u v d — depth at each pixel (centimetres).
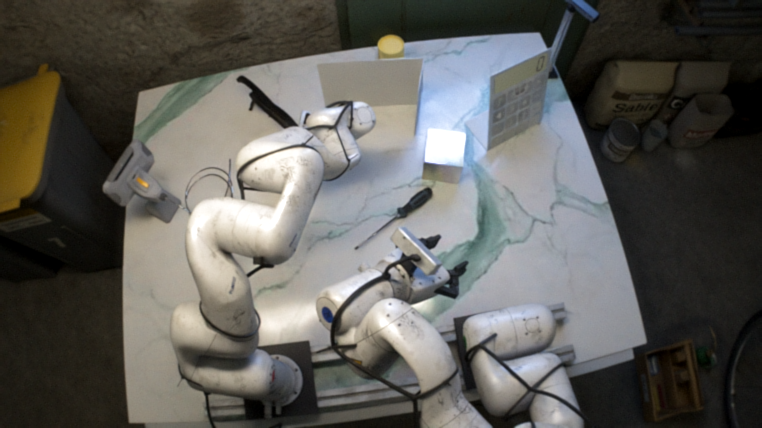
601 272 120.3
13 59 132.0
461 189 131.1
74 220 145.1
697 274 188.4
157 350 116.5
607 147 207.8
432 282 79.0
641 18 167.7
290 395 106.5
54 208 132.5
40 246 157.4
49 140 125.6
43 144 121.5
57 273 200.1
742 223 196.6
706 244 193.6
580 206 127.9
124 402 176.8
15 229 138.0
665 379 169.5
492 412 74.4
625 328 114.0
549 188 130.3
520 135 137.2
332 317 68.2
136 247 128.0
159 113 145.7
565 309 117.1
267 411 102.6
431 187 131.6
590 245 123.4
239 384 79.3
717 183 205.8
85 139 155.3
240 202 71.2
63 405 175.4
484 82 145.0
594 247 123.1
